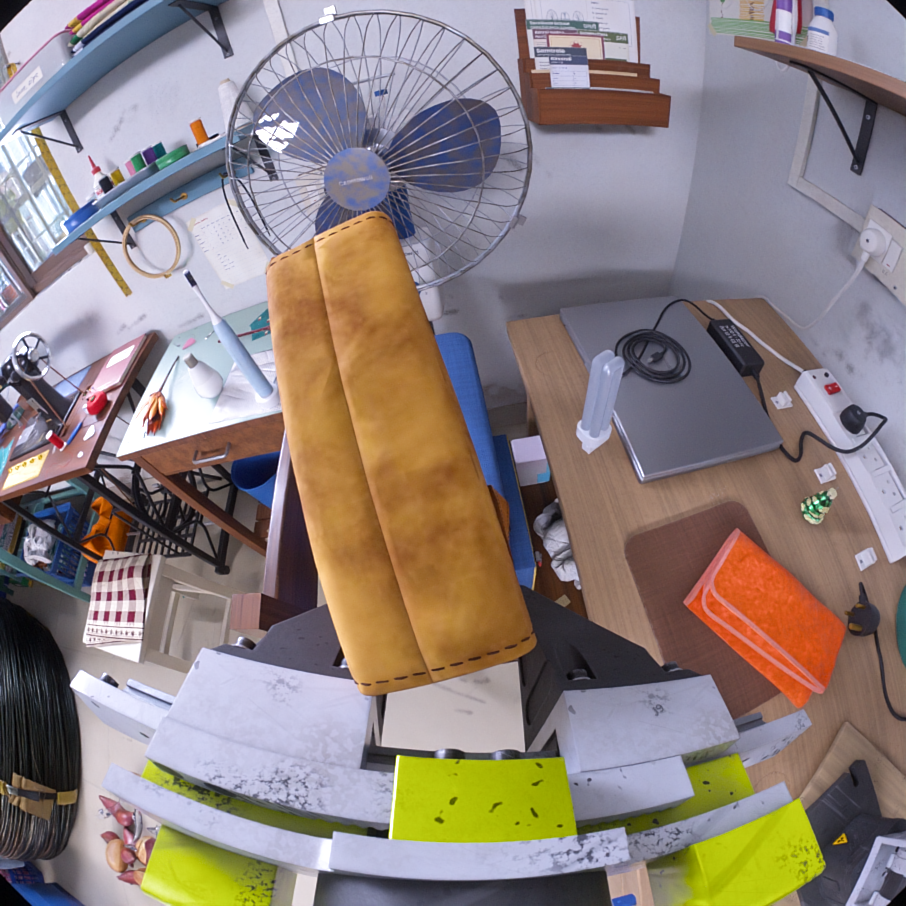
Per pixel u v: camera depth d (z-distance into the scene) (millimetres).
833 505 355
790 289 528
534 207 778
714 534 369
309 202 674
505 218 797
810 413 435
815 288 464
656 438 429
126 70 324
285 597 288
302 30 253
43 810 438
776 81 320
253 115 483
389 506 72
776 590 302
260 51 407
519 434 1408
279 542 303
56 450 650
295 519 337
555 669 86
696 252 798
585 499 424
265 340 758
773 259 547
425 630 67
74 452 625
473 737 871
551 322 605
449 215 779
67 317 733
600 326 553
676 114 570
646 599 347
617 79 470
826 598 299
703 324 564
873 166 240
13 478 640
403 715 926
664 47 440
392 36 438
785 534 353
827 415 399
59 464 615
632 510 407
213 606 1169
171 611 1042
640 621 339
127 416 1107
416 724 908
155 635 735
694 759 61
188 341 828
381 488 73
